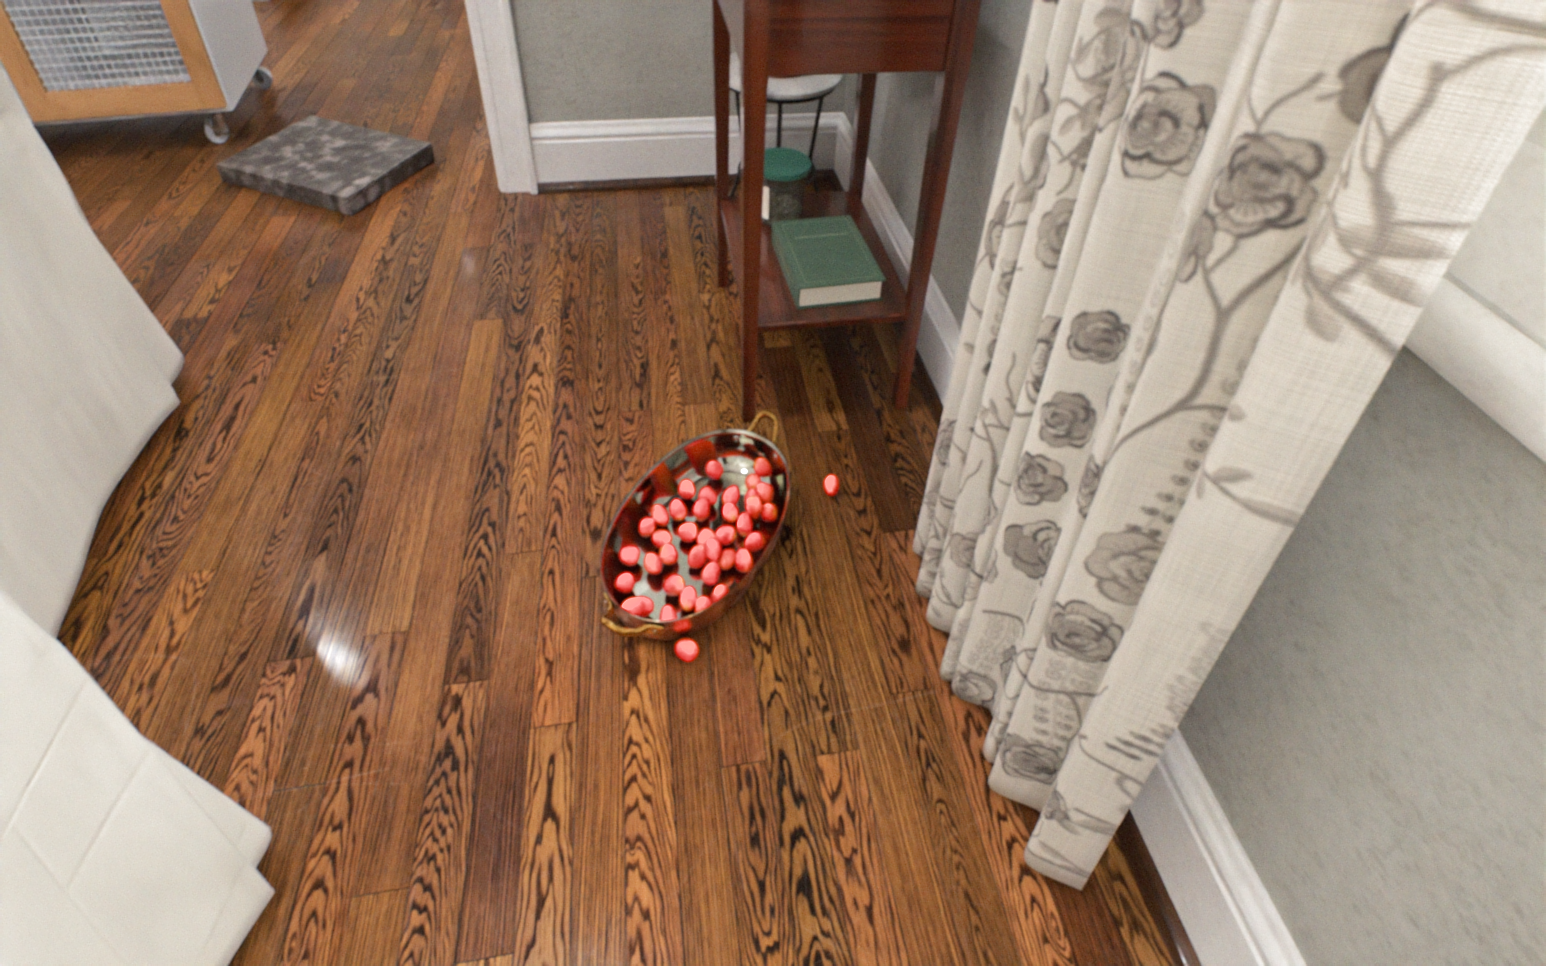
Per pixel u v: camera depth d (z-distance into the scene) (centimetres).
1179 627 55.9
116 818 60.0
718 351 141.2
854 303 122.2
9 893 51.1
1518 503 44.6
